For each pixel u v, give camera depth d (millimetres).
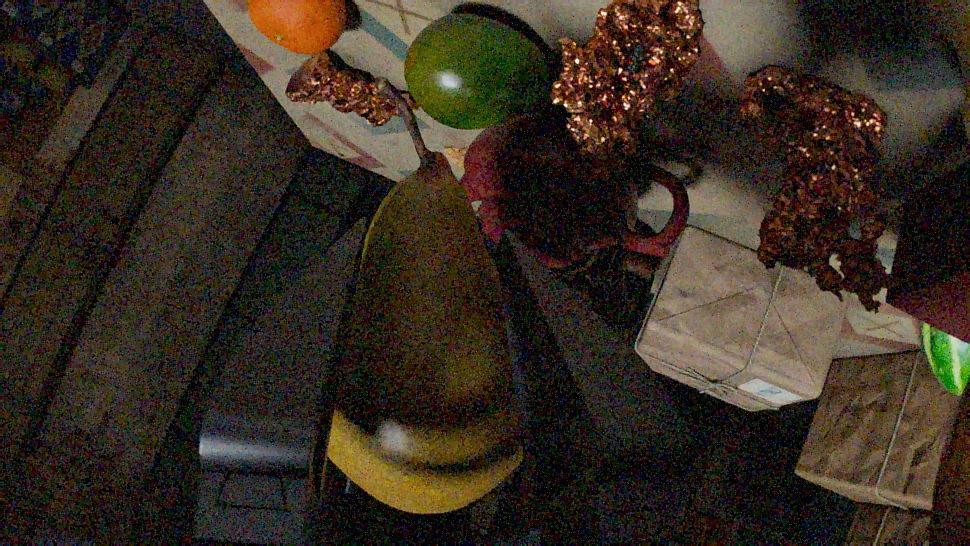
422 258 165
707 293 376
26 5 2311
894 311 357
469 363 162
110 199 2727
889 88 192
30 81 2771
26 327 2604
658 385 124
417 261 165
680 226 285
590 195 295
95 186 2747
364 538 9553
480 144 314
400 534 10186
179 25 2829
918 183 230
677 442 114
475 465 166
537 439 147
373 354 160
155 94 2840
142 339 2903
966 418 93
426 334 161
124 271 2974
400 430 157
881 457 380
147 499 3600
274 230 3835
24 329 2602
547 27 263
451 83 246
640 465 112
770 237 202
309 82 377
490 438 165
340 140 577
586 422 117
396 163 567
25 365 2562
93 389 2838
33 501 2719
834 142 204
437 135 452
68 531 2707
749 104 214
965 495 86
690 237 388
